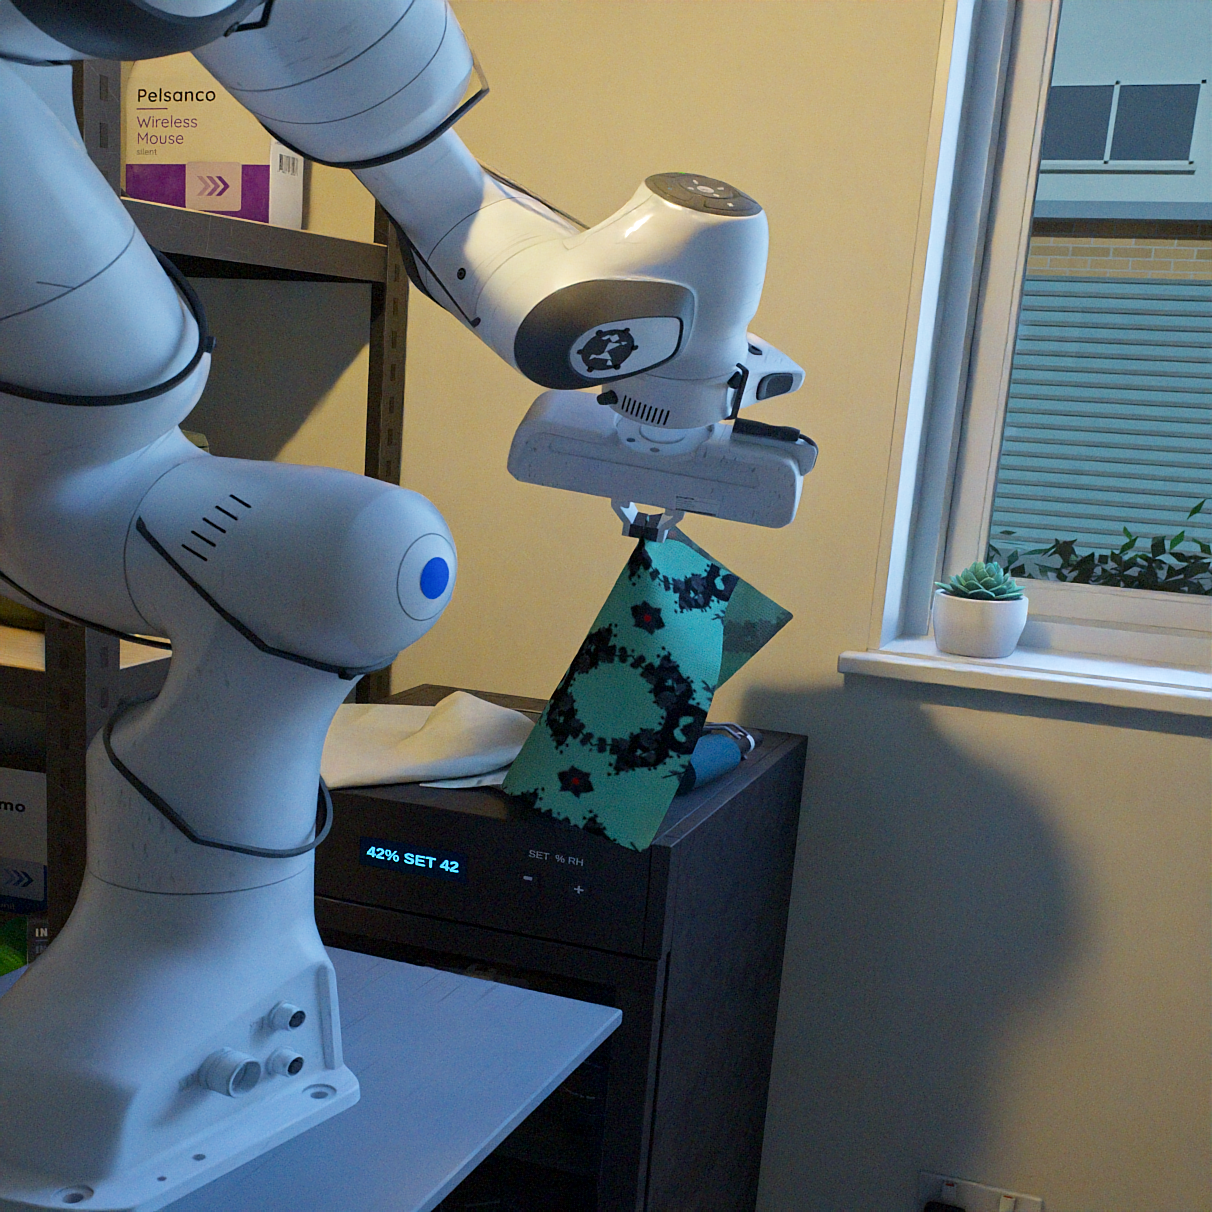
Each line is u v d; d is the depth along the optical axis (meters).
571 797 1.070
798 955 1.470
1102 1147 1.398
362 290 1.502
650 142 1.370
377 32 0.632
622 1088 1.106
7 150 0.527
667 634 1.067
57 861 1.166
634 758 1.063
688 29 1.338
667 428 0.969
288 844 0.738
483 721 1.264
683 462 1.008
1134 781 1.324
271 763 0.712
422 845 1.128
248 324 1.555
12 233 0.536
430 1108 0.759
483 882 1.115
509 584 1.505
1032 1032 1.401
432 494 1.517
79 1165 0.660
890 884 1.423
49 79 0.562
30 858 1.558
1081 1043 1.386
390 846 1.137
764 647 1.423
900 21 1.274
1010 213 1.415
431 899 1.134
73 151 0.558
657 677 1.063
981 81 1.363
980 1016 1.416
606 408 1.013
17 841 1.558
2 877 1.573
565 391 1.025
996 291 1.433
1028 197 1.408
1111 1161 1.397
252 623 0.662
